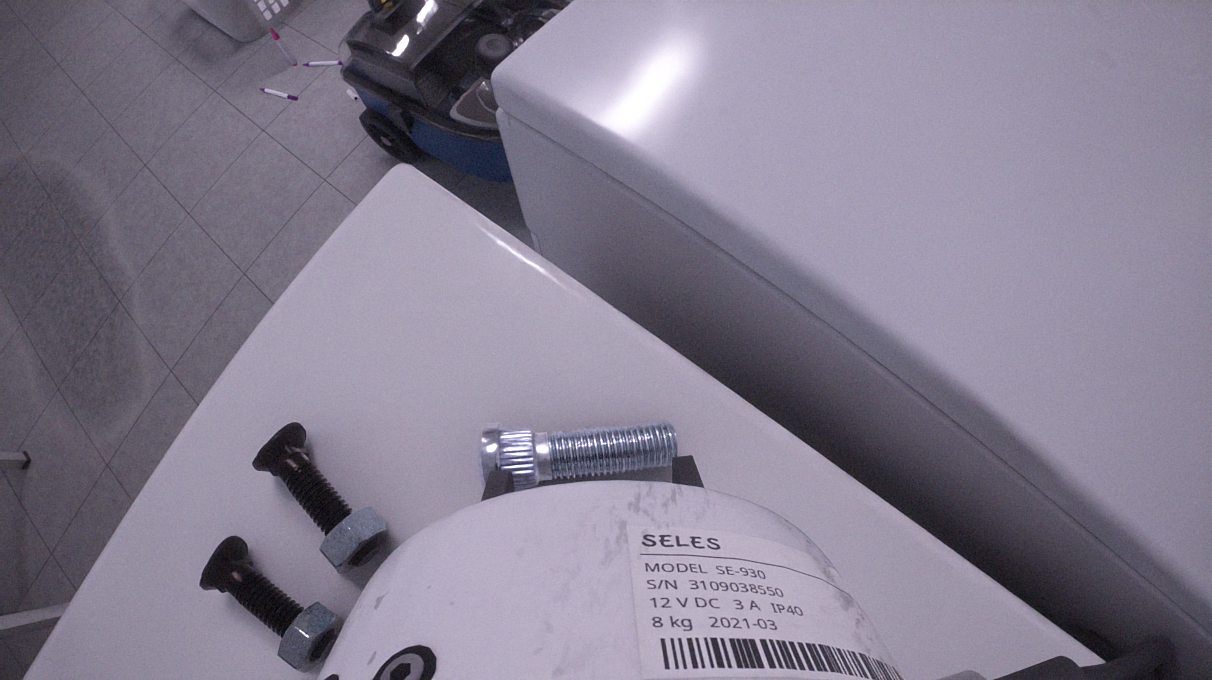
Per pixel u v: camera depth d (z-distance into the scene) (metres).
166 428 0.923
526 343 0.134
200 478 0.120
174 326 0.987
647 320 0.279
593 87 0.157
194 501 0.118
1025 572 0.211
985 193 0.152
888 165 0.153
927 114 0.160
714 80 0.159
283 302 0.135
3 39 1.278
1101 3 0.193
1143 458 0.128
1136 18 0.193
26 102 1.182
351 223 0.142
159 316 0.992
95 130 1.142
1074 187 0.156
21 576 0.801
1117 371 0.136
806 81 0.161
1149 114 0.172
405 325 0.134
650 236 0.187
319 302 0.135
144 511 0.116
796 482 0.126
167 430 0.922
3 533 0.824
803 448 0.129
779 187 0.149
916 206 0.149
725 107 0.156
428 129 0.892
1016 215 0.150
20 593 0.789
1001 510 0.174
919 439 0.176
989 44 0.174
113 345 0.968
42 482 0.867
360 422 0.127
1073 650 0.111
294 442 0.114
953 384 0.135
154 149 1.120
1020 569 0.212
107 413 0.923
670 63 0.161
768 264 0.150
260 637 0.109
